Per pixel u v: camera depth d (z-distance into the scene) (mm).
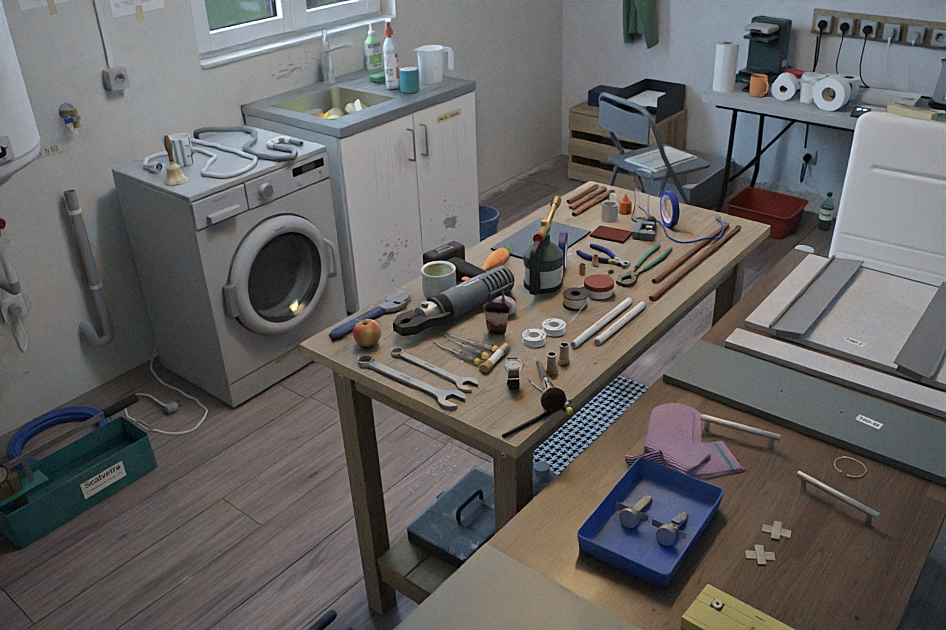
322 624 2168
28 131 2353
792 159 4485
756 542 1397
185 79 3171
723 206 4622
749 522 1439
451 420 1602
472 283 1920
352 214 3263
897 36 3844
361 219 3311
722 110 4625
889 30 3830
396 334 1863
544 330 1849
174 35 3079
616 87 4849
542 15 4853
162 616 2264
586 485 1537
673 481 1514
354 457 1991
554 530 1440
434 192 3618
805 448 1605
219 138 3185
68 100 2836
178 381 3272
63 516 2573
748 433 1652
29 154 2359
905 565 1338
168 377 3298
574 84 5168
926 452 1553
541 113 5139
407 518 2579
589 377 1695
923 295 2080
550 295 1998
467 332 1862
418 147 3451
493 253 2111
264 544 2496
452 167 3664
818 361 1837
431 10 4119
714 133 4713
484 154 4806
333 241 3238
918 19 3812
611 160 3991
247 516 2602
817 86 3708
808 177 4470
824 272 2191
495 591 1303
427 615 1266
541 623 1246
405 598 2304
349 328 1866
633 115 3668
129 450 2703
